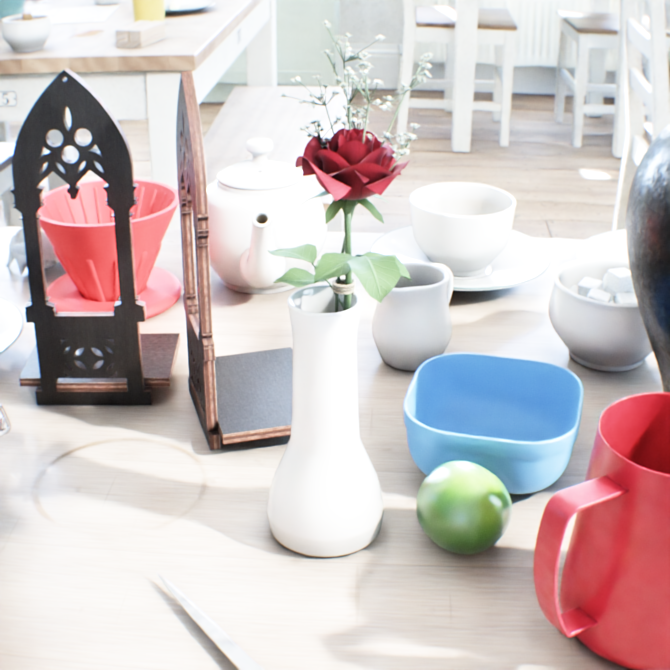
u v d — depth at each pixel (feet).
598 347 2.332
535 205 11.083
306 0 14.330
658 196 1.796
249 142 2.720
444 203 2.964
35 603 1.677
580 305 2.326
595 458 1.509
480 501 1.726
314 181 6.843
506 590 1.718
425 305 2.336
